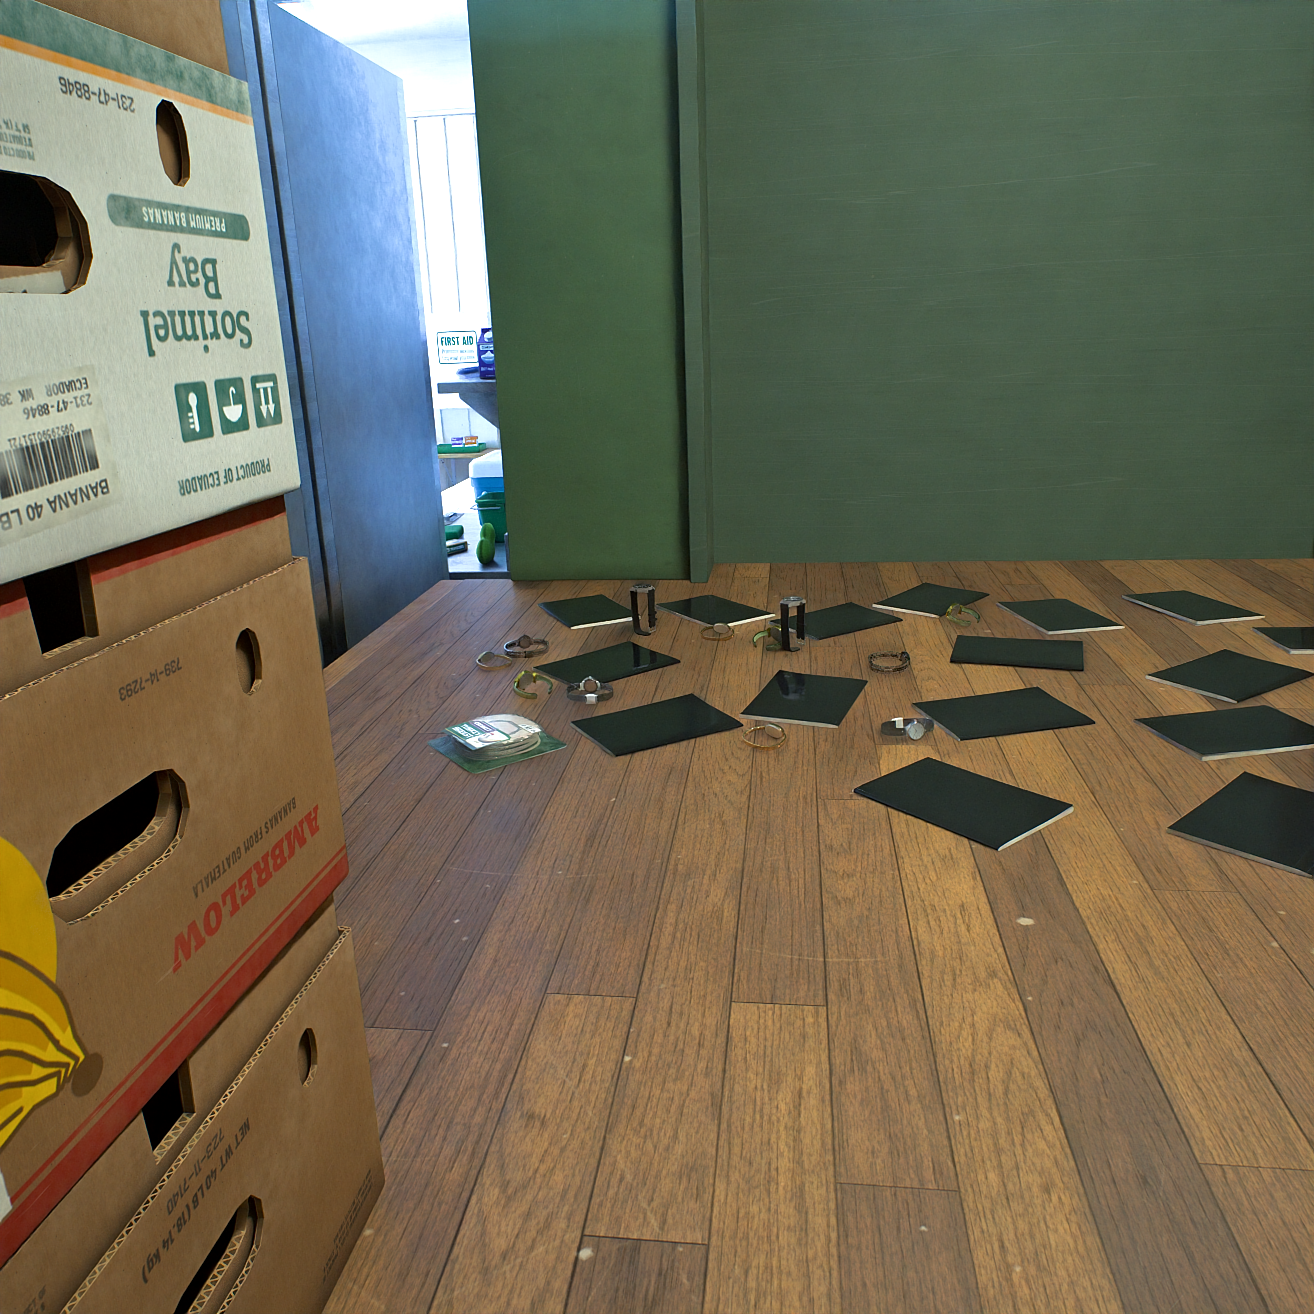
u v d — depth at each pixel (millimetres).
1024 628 1993
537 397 2382
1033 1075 838
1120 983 946
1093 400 2393
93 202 432
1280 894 1077
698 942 1033
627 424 2374
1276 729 1469
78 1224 442
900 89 2259
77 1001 436
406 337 2554
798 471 2523
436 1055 887
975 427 2442
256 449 557
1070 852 1175
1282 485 2396
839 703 1632
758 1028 905
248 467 550
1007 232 2314
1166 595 2152
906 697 1663
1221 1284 654
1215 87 2185
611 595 2348
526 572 2507
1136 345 2348
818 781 1377
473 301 6558
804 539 2569
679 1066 863
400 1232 715
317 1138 645
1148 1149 760
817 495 2534
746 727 1567
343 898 1138
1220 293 2297
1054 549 2501
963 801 1293
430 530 2728
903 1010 921
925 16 2213
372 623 2353
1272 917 1038
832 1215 715
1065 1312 640
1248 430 2371
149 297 469
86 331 430
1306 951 982
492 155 2243
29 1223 412
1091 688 1671
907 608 2134
